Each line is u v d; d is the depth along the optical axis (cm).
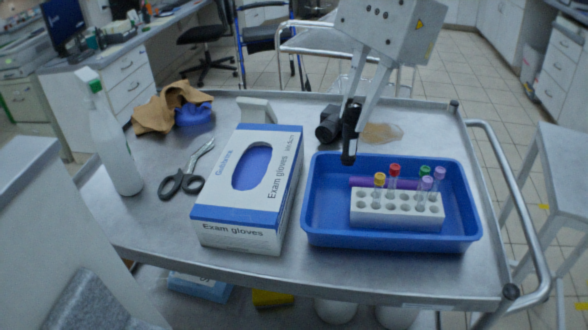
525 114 233.1
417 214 45.3
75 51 180.3
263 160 54.7
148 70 203.7
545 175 67.0
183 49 348.6
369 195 49.0
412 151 62.8
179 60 342.5
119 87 178.0
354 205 47.6
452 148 62.8
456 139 65.1
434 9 32.5
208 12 360.8
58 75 167.7
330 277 42.8
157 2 286.9
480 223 41.9
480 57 330.7
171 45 324.1
